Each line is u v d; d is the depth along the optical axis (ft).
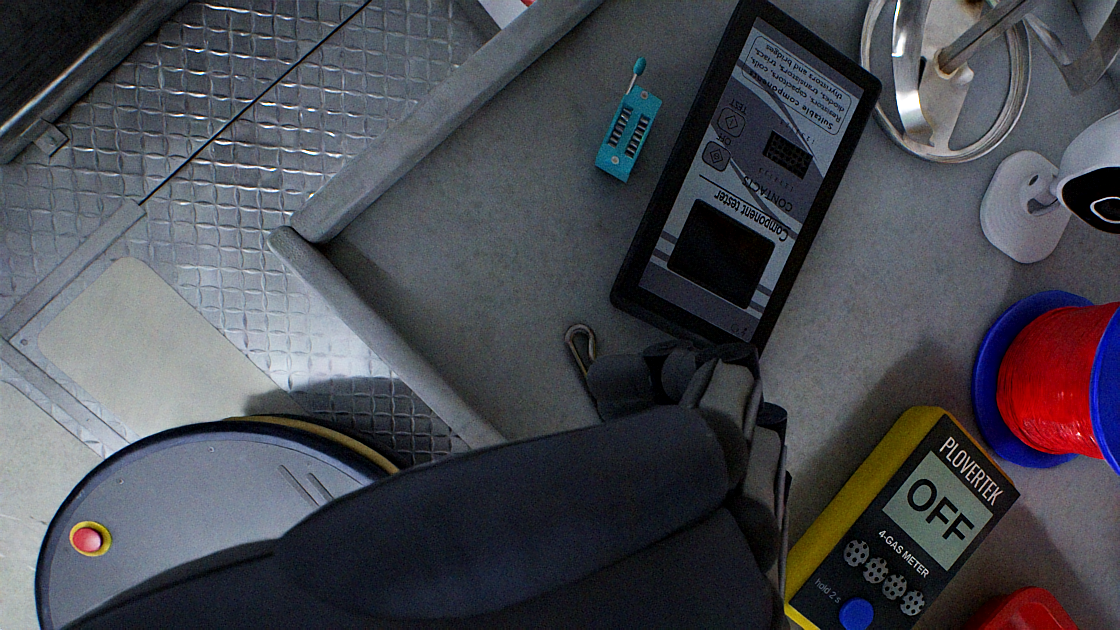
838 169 0.840
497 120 0.806
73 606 2.607
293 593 0.224
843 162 0.840
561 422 0.907
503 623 0.262
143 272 3.109
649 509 0.291
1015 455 1.079
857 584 0.952
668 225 0.806
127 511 2.582
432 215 0.812
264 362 3.329
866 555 0.940
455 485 0.257
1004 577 1.147
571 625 0.277
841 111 0.825
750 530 0.356
